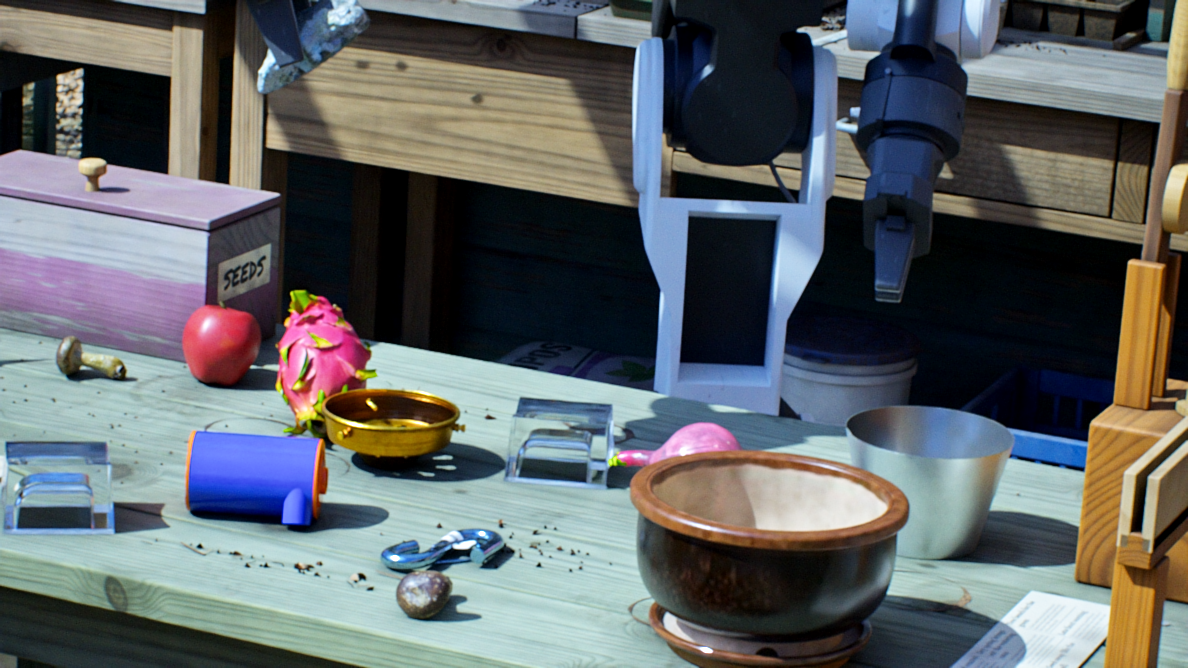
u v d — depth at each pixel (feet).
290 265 16.839
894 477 8.544
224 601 8.085
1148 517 7.597
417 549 8.423
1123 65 13.356
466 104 14.087
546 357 15.322
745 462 8.139
